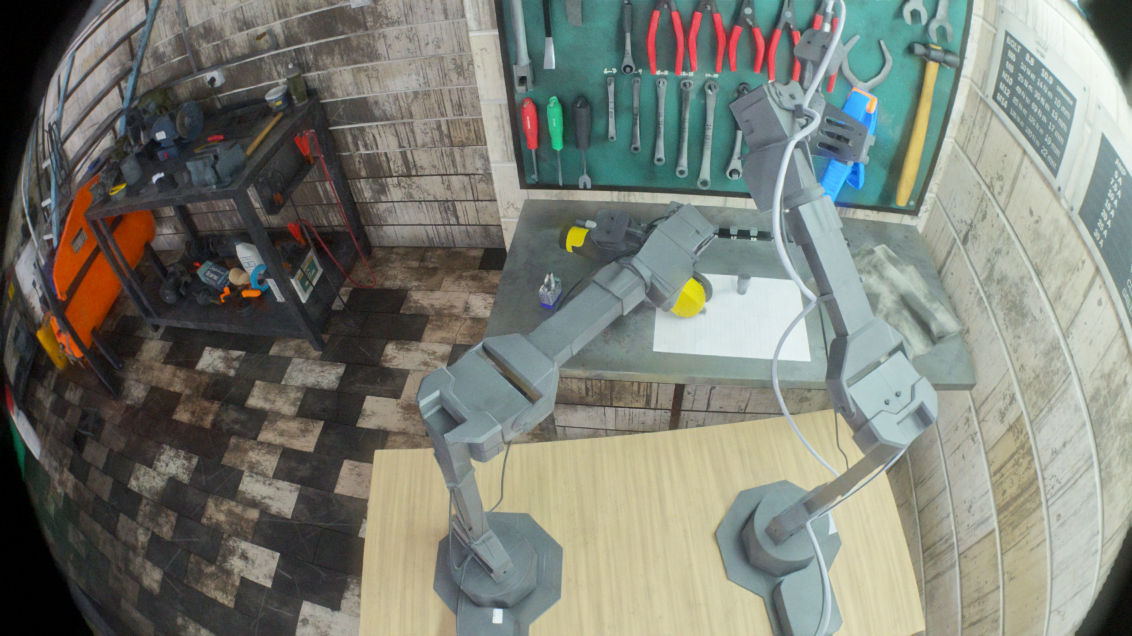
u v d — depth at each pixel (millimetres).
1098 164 409
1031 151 598
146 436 1950
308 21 1768
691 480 907
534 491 909
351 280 2447
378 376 2160
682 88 883
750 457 927
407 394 2097
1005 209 706
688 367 839
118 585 1397
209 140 1853
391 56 1900
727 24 790
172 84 1899
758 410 1633
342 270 2392
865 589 740
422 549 840
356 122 2143
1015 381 670
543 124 980
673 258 609
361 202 2484
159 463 1859
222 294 2241
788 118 487
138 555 1536
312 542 1680
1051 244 572
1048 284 584
